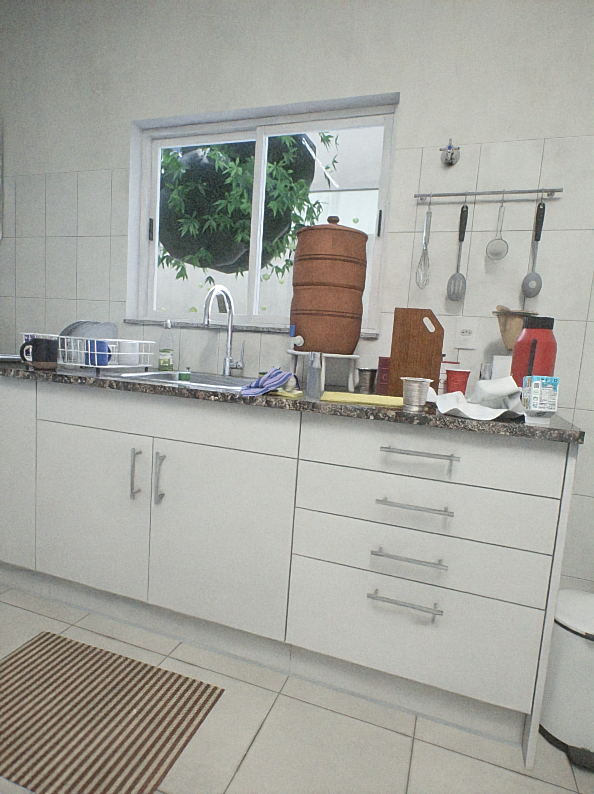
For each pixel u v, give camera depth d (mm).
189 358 2110
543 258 1608
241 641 1547
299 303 1588
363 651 1337
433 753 1243
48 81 2233
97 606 1743
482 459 1184
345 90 1779
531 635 1183
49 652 1519
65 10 2166
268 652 1516
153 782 1102
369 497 1291
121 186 2150
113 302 2222
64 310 2324
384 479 1273
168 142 2177
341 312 1555
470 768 1206
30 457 1701
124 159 2132
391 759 1216
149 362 2184
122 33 2077
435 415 1175
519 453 1154
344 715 1350
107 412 1567
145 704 1332
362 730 1302
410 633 1287
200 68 1968
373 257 1884
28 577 1850
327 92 1802
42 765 1132
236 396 1356
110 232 2192
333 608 1356
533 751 1206
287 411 1350
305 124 1929
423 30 1671
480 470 1188
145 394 1509
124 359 1889
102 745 1191
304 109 1891
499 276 1659
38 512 1712
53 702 1318
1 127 2354
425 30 1669
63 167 2249
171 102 2027
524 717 1268
